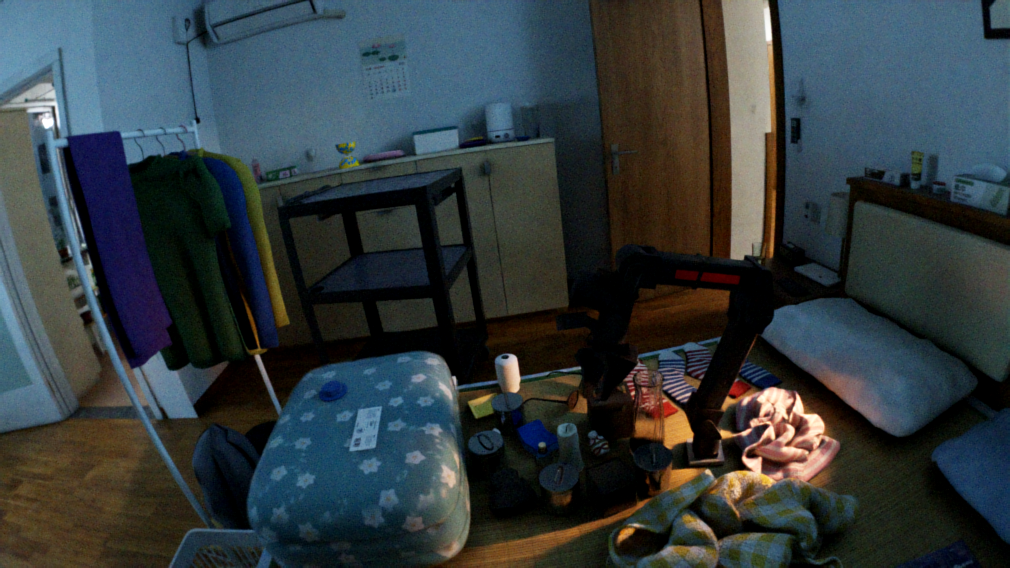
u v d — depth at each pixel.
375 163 2.343
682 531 0.593
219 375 2.223
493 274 2.646
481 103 2.727
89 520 1.119
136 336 0.826
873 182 1.214
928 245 0.973
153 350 0.920
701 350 1.282
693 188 2.718
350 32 2.461
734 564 0.534
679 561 0.543
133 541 1.085
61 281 2.045
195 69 2.207
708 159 2.692
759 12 2.554
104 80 1.402
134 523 1.173
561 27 2.640
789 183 1.929
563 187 2.971
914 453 0.711
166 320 0.960
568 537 0.731
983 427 0.624
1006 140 0.792
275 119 2.549
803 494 0.602
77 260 0.668
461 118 2.738
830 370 0.959
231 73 2.398
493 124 2.579
